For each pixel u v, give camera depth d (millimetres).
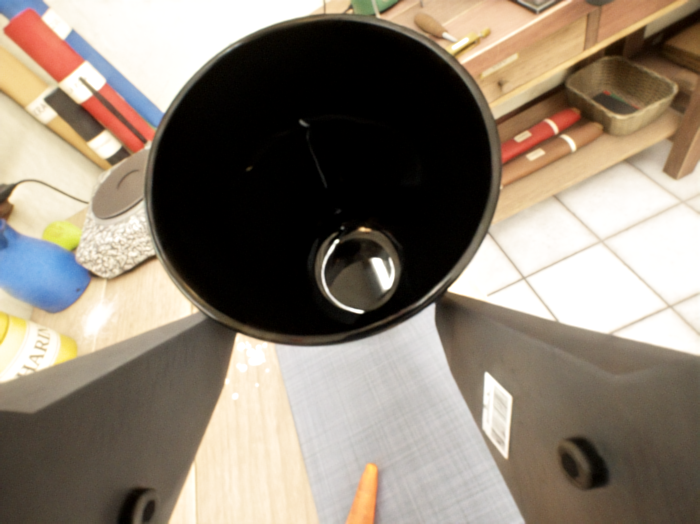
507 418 65
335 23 83
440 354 350
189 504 369
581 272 1239
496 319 67
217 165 103
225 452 384
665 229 1209
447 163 102
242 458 373
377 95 103
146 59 1063
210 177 101
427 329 368
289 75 97
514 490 66
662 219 1229
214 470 378
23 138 862
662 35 1504
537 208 1428
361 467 324
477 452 297
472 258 66
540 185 1258
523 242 1376
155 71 1091
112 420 52
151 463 61
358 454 331
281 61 92
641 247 1208
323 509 318
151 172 79
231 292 95
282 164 129
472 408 79
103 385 51
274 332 68
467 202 91
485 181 74
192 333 73
